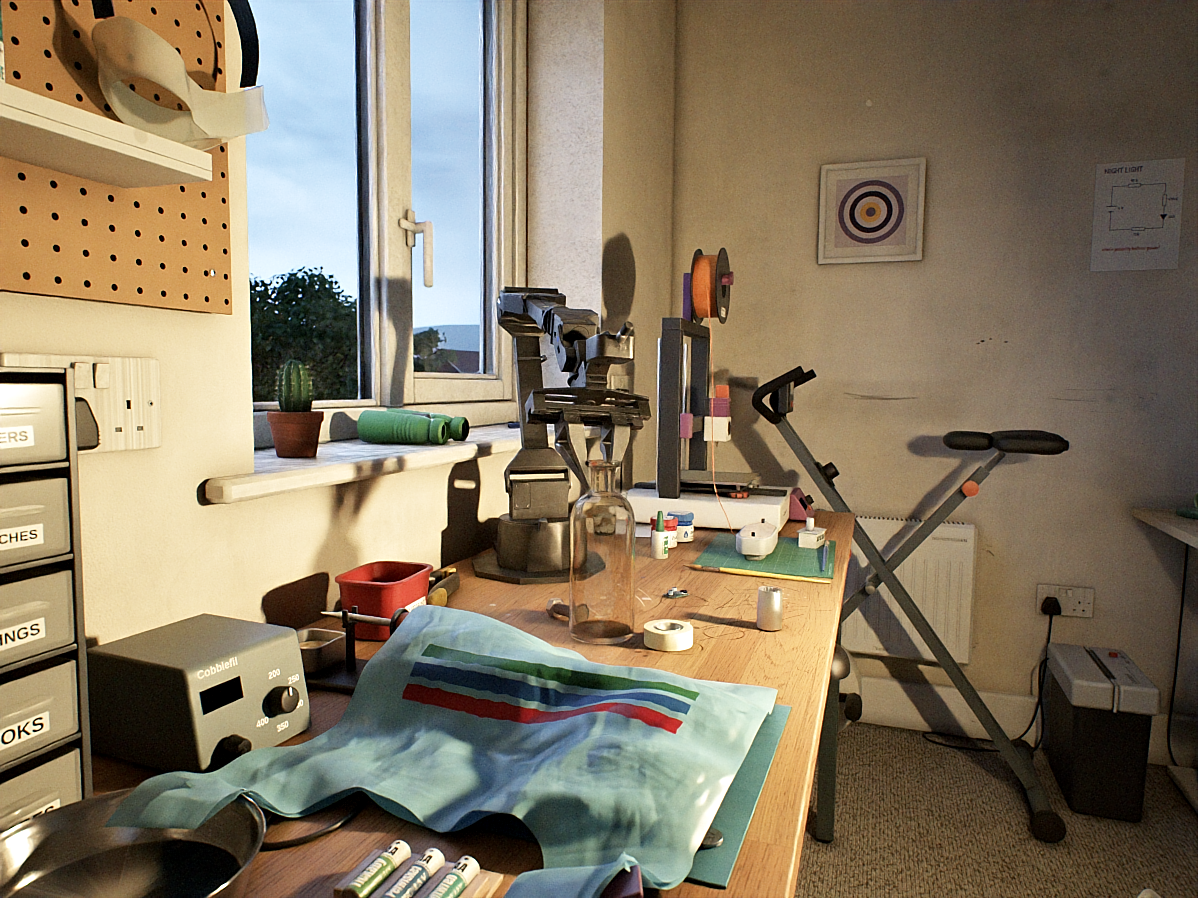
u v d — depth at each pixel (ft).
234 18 2.754
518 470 4.059
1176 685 7.374
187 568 2.651
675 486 5.248
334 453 3.684
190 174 2.124
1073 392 7.474
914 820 6.439
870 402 8.080
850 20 7.875
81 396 2.244
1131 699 6.324
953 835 6.229
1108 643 7.533
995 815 6.526
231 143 2.762
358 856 1.607
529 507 4.028
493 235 6.318
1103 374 7.382
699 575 3.992
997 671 7.872
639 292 7.503
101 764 1.979
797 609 3.405
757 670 2.674
